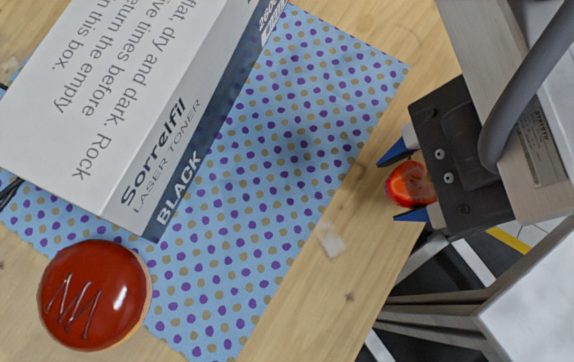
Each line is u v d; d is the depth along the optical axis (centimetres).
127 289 31.4
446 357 115.4
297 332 34.8
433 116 24.1
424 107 24.7
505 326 32.3
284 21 43.6
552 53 8.6
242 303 35.3
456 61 42.4
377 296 35.6
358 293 35.7
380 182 38.6
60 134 26.2
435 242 110.8
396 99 41.1
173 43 28.2
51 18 43.7
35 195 38.0
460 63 12.0
